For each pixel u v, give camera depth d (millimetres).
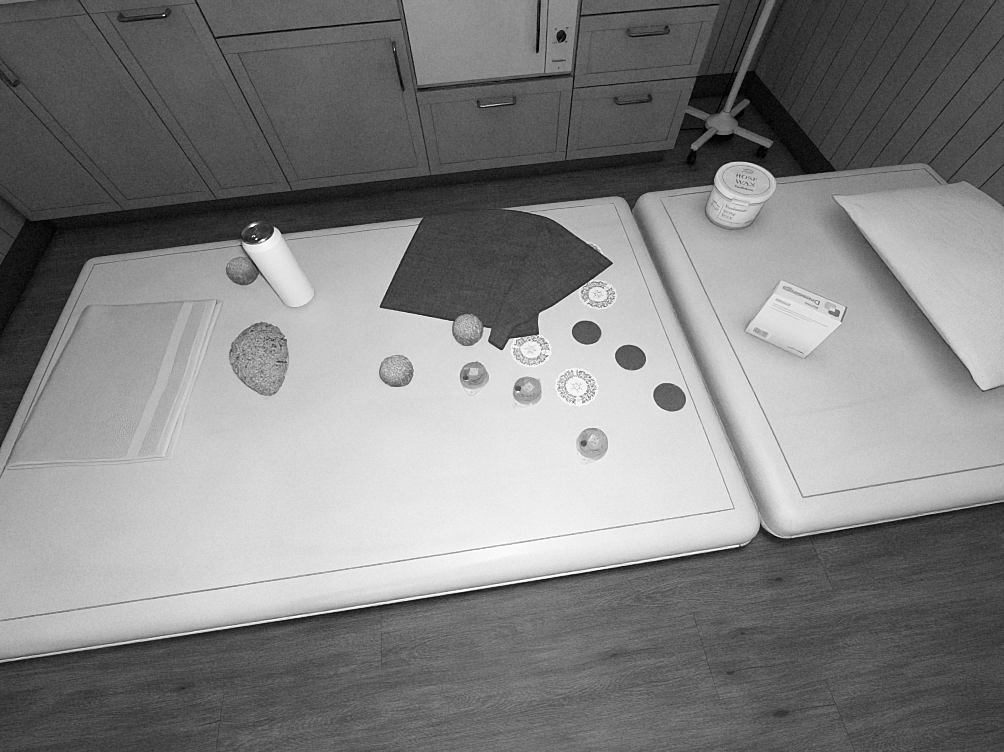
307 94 1583
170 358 735
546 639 1144
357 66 1530
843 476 626
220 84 1515
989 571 1200
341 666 1123
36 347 1646
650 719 1056
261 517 611
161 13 1302
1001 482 620
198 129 1630
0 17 1274
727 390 711
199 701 1091
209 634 1164
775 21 2116
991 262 689
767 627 1147
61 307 1742
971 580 1190
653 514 606
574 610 1176
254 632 1165
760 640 1132
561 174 2087
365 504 618
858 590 1185
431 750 1035
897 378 700
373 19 1421
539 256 823
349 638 1154
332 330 770
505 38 1517
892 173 956
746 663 1108
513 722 1059
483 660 1124
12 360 1619
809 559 1226
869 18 1641
